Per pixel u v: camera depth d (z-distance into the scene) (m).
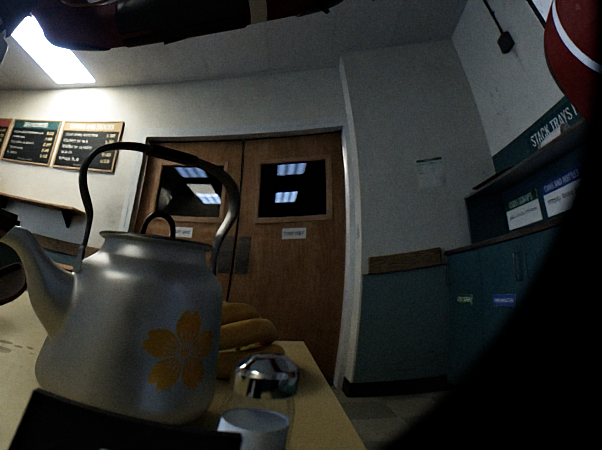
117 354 0.152
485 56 1.435
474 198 1.196
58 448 0.053
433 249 1.213
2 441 0.090
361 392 0.898
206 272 0.208
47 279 0.206
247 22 0.452
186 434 0.052
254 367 0.091
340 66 2.591
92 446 0.053
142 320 0.167
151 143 3.252
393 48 2.267
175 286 0.184
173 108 3.301
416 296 1.108
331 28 2.361
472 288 0.770
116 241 0.235
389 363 0.929
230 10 0.438
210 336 0.167
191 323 0.167
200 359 0.152
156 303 0.175
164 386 0.134
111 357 0.151
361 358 1.053
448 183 1.410
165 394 0.130
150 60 3.281
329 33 2.408
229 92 3.117
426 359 0.803
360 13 2.148
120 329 0.165
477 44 1.540
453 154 1.493
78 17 0.506
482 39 1.469
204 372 0.147
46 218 3.090
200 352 0.155
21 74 4.127
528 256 0.477
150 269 0.198
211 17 0.449
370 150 1.929
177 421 0.119
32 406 0.066
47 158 3.557
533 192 0.771
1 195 3.276
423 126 1.762
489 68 1.384
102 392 0.133
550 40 0.150
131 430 0.056
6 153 3.851
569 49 0.120
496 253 0.683
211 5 0.443
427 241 1.286
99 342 0.161
